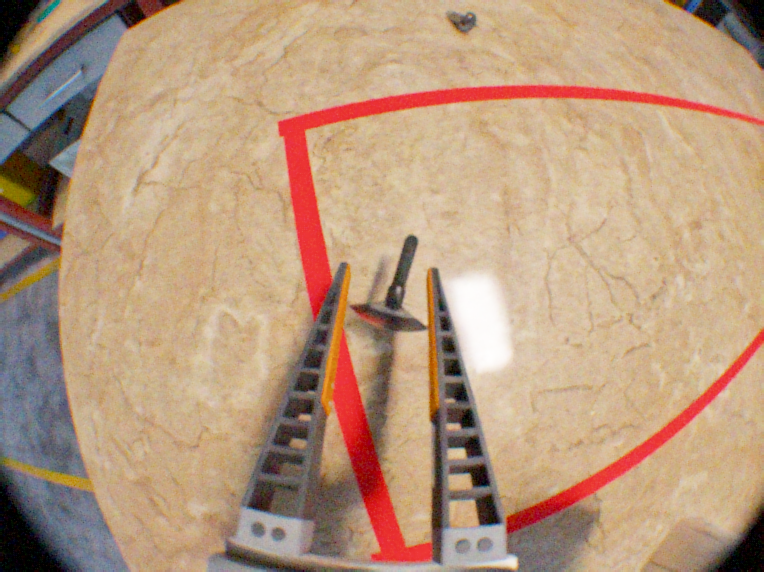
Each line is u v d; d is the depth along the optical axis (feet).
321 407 0.333
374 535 0.540
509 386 0.620
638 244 0.698
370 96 0.776
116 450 0.550
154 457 0.557
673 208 0.730
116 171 0.730
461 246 0.686
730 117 0.897
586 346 0.639
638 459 0.568
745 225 0.738
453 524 0.548
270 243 0.681
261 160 0.729
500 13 0.901
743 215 0.749
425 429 0.600
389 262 0.675
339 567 0.210
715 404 0.589
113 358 0.608
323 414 0.344
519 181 0.725
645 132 0.794
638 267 0.684
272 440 0.289
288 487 0.275
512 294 0.664
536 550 0.521
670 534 0.239
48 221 2.394
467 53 0.829
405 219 0.697
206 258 0.672
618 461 0.570
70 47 0.928
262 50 0.830
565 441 0.590
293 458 0.295
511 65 0.824
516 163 0.737
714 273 0.686
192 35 0.875
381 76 0.795
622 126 0.791
